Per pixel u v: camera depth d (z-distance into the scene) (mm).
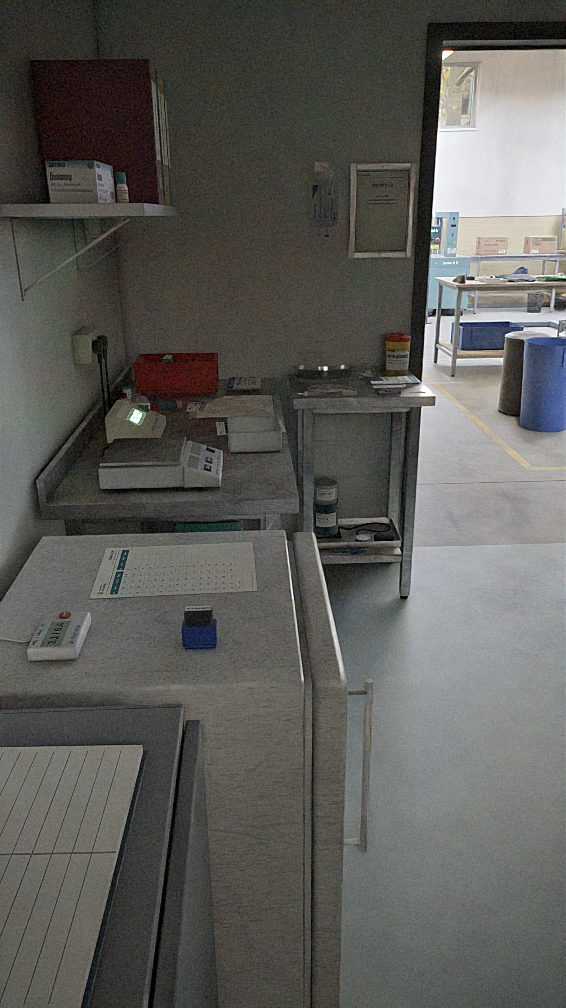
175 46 2601
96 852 692
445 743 2177
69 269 2088
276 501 1700
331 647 1136
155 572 1371
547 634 2731
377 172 2773
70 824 725
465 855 1800
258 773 1105
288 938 1237
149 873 687
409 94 2687
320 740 1087
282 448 2061
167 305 2926
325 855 1171
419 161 2771
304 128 2714
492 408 5880
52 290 1900
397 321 2988
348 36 2612
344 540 3040
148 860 700
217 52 2613
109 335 2656
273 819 1139
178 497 1711
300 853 1168
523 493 4099
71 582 1341
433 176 2782
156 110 1820
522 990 1491
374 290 2939
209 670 1076
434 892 1704
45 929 619
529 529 3634
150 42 2593
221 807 1126
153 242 2837
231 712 1061
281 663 1091
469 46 2718
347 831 1873
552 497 4037
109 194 1697
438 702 2359
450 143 11064
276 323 2971
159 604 1261
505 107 10919
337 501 3043
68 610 1245
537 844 1830
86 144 1801
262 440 2014
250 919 1217
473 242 11604
